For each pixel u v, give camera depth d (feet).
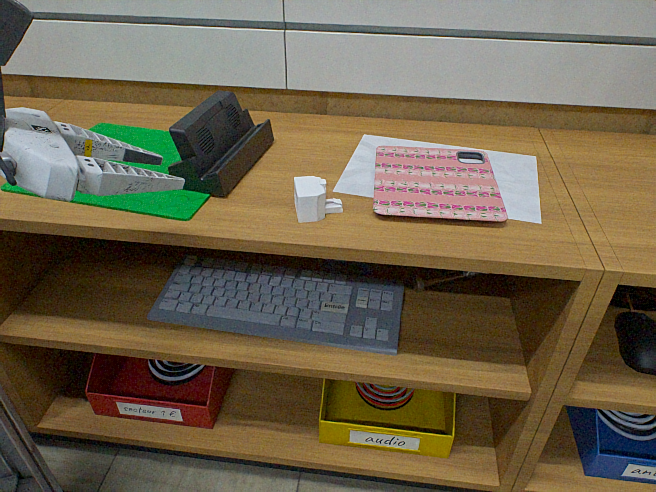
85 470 2.939
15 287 2.583
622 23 2.286
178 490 2.850
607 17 2.280
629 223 1.963
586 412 2.676
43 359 2.852
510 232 1.908
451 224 1.948
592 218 1.989
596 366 2.323
